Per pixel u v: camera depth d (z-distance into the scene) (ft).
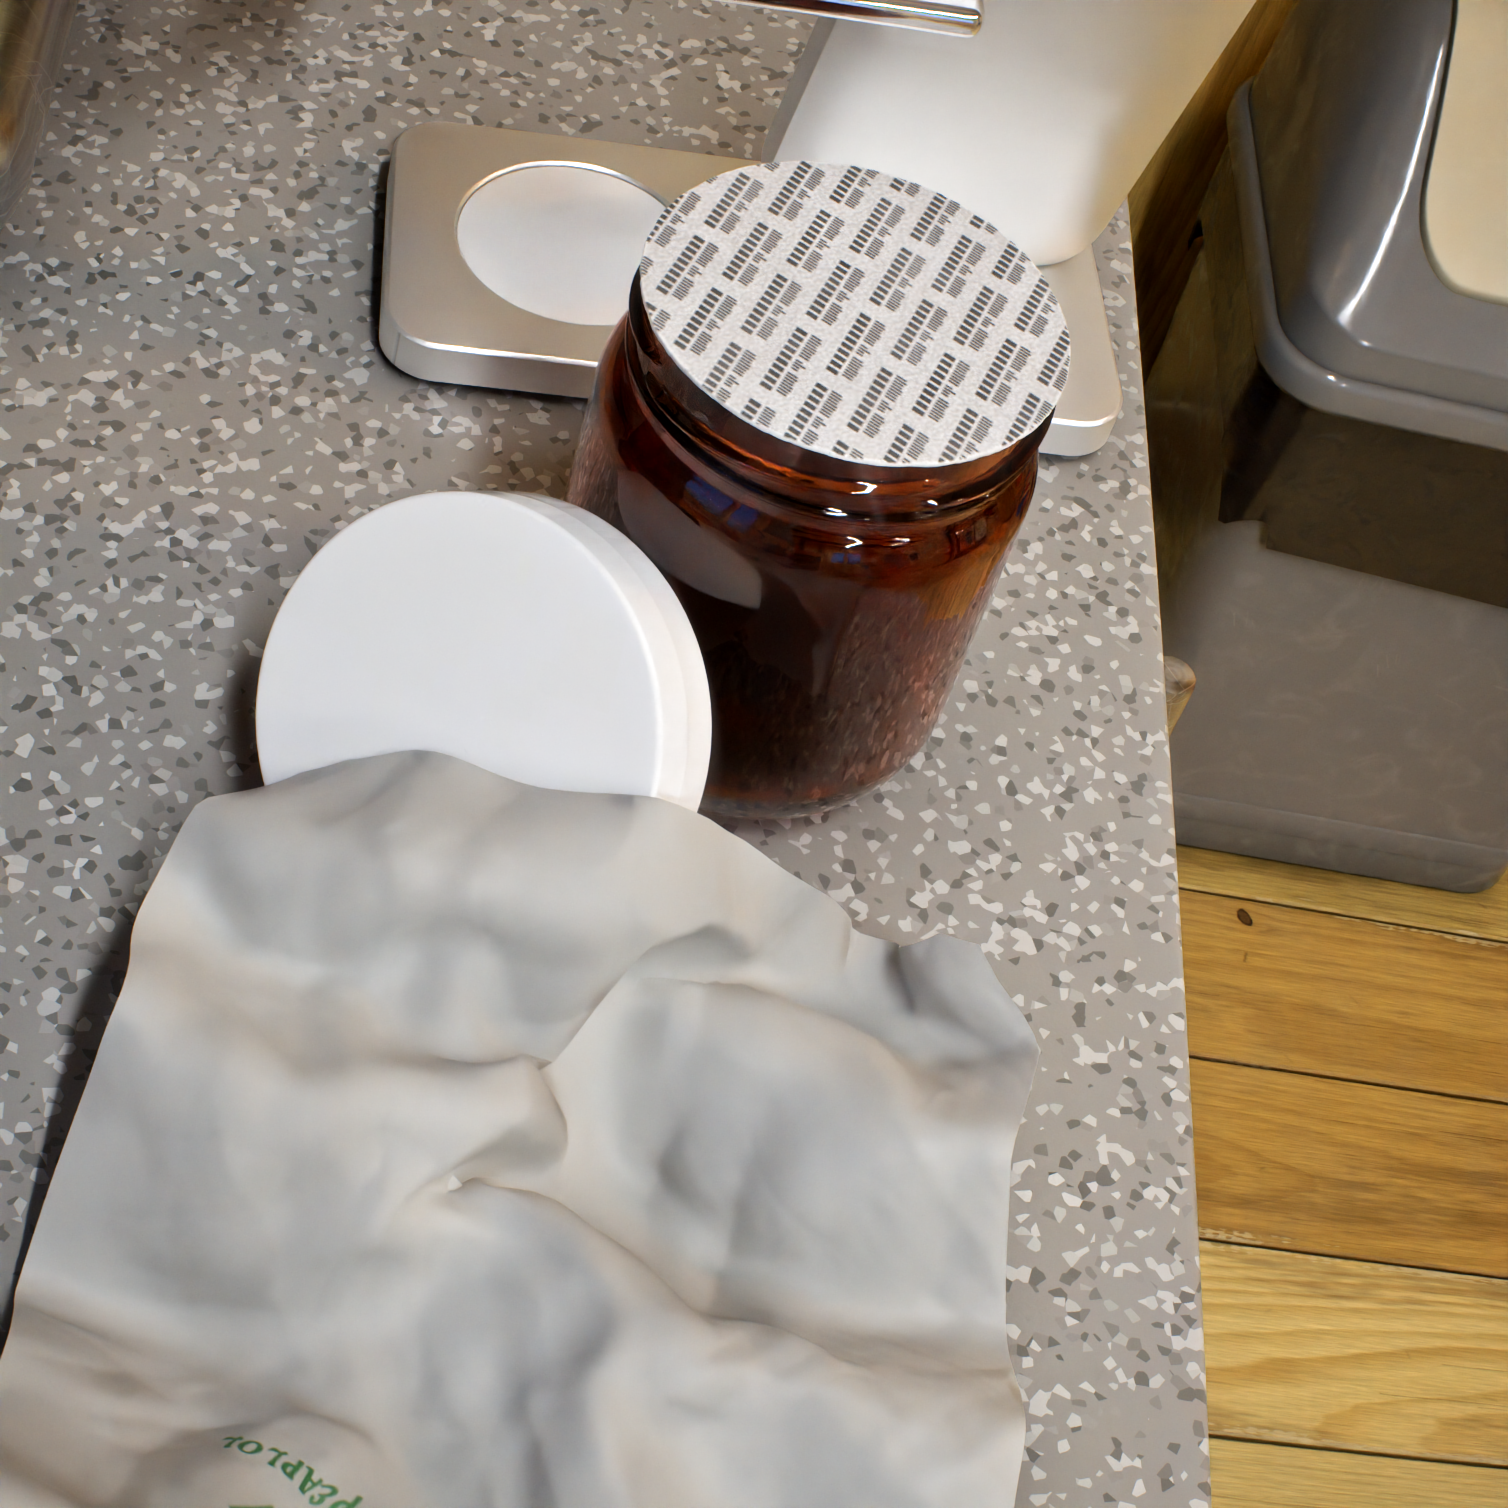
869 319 1.392
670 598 1.402
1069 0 1.573
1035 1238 1.449
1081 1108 1.506
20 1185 1.337
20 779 1.482
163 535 1.608
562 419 1.736
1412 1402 4.968
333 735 1.432
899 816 1.602
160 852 1.474
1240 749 5.398
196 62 1.872
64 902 1.441
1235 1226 5.122
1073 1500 1.360
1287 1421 4.889
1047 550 1.760
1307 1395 4.931
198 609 1.580
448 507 1.395
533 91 1.928
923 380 1.374
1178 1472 1.383
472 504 1.390
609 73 1.959
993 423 1.366
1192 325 5.284
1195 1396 1.412
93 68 1.846
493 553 1.387
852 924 1.548
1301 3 4.851
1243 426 4.800
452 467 1.691
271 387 1.699
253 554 1.614
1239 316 4.883
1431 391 4.619
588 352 1.722
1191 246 5.728
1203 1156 5.203
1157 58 1.626
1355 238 4.541
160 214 1.772
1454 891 5.733
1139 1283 1.446
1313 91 4.688
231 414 1.678
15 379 1.657
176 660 1.554
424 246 1.749
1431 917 5.690
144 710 1.528
